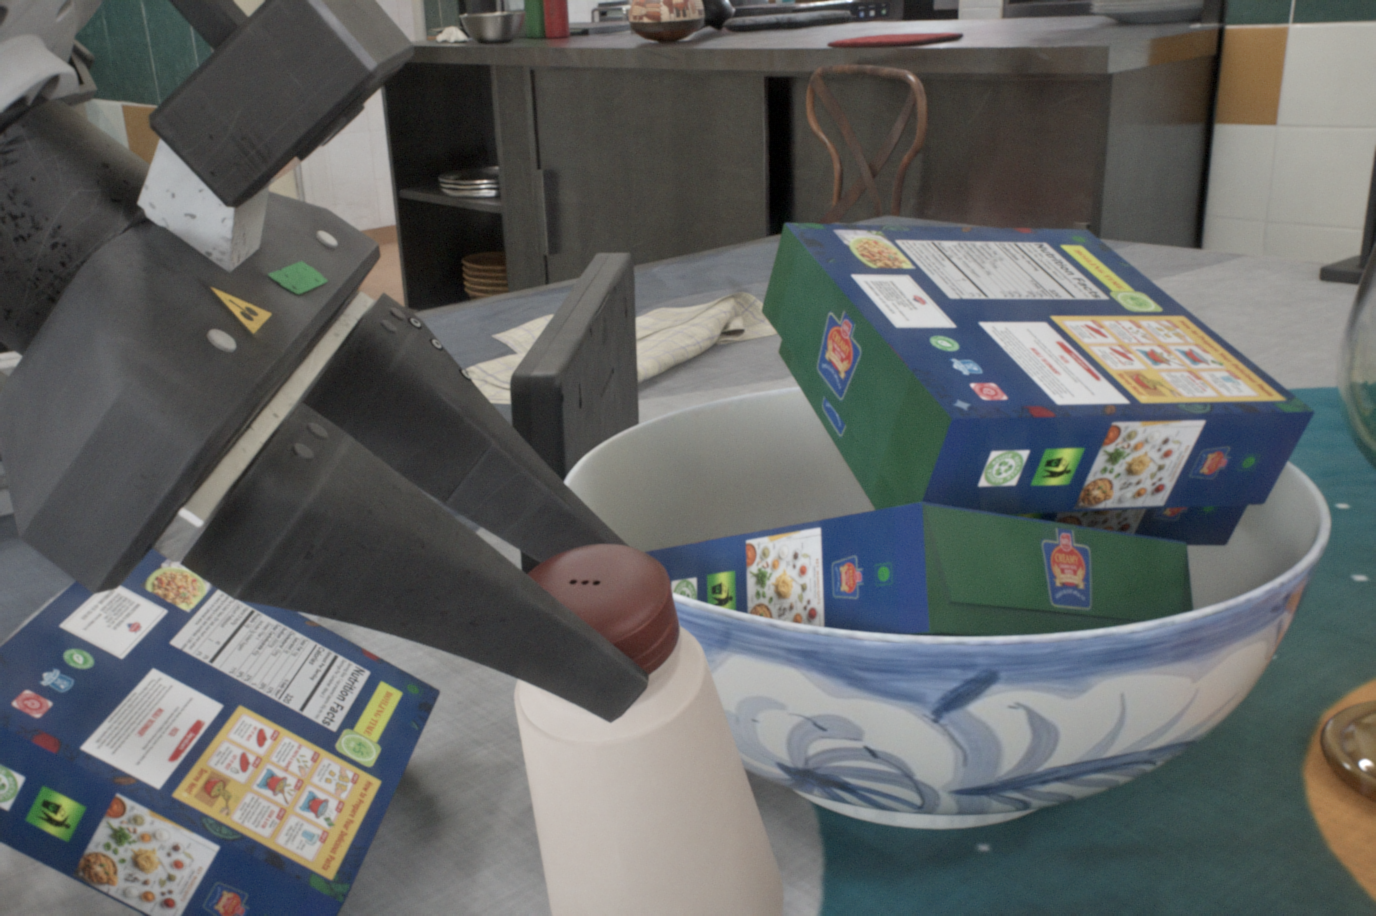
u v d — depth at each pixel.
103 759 0.423
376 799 0.470
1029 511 0.447
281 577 0.268
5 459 0.263
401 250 3.955
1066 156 2.324
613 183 3.169
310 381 0.319
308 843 0.436
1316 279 1.224
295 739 0.475
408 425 0.344
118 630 0.476
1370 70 2.172
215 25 0.276
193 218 0.290
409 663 0.635
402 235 3.943
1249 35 2.292
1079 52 2.187
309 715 0.489
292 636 0.523
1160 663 0.406
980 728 0.410
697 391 1.016
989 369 0.443
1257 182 2.336
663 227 3.073
